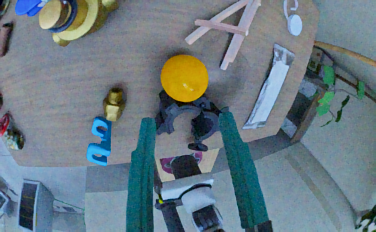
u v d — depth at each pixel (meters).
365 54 0.239
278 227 0.839
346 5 0.105
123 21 0.142
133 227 0.064
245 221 0.073
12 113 0.104
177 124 0.280
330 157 1.342
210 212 0.364
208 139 0.341
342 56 0.580
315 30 0.251
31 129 0.147
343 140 1.155
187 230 0.817
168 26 0.169
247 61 0.249
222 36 0.204
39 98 0.134
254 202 0.076
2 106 0.078
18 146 0.123
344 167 1.099
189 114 0.276
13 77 0.081
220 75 0.249
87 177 0.954
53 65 0.125
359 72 0.576
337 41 0.392
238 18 0.191
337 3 0.129
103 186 0.943
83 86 0.168
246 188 0.084
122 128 0.239
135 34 0.160
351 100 1.010
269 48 0.246
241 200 0.082
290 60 0.286
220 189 1.141
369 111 0.753
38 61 0.105
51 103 0.152
